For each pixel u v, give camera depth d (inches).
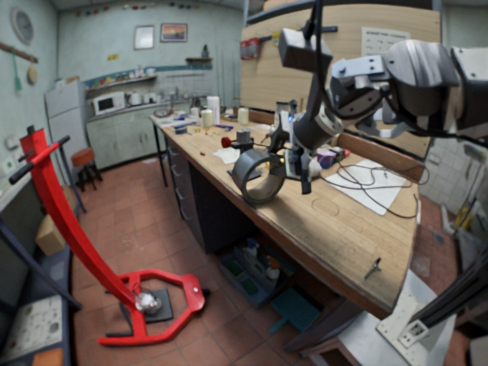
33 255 17.41
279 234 10.53
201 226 34.40
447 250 34.09
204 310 29.01
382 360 7.55
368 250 8.72
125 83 80.86
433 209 57.68
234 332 25.32
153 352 17.71
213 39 104.32
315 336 13.03
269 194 13.17
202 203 32.24
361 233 10.05
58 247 24.03
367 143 22.04
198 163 19.13
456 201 49.41
